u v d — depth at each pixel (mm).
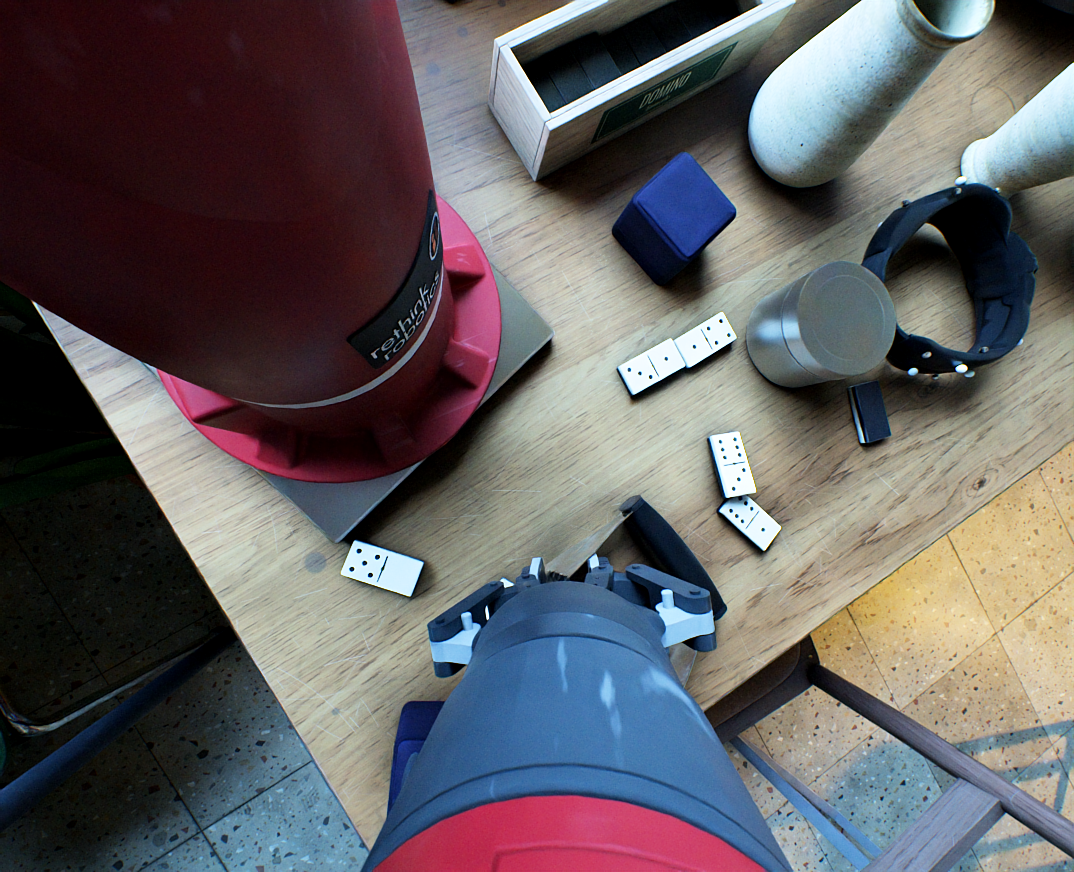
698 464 332
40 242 81
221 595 274
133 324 107
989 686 1277
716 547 332
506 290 296
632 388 317
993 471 379
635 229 301
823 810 1143
